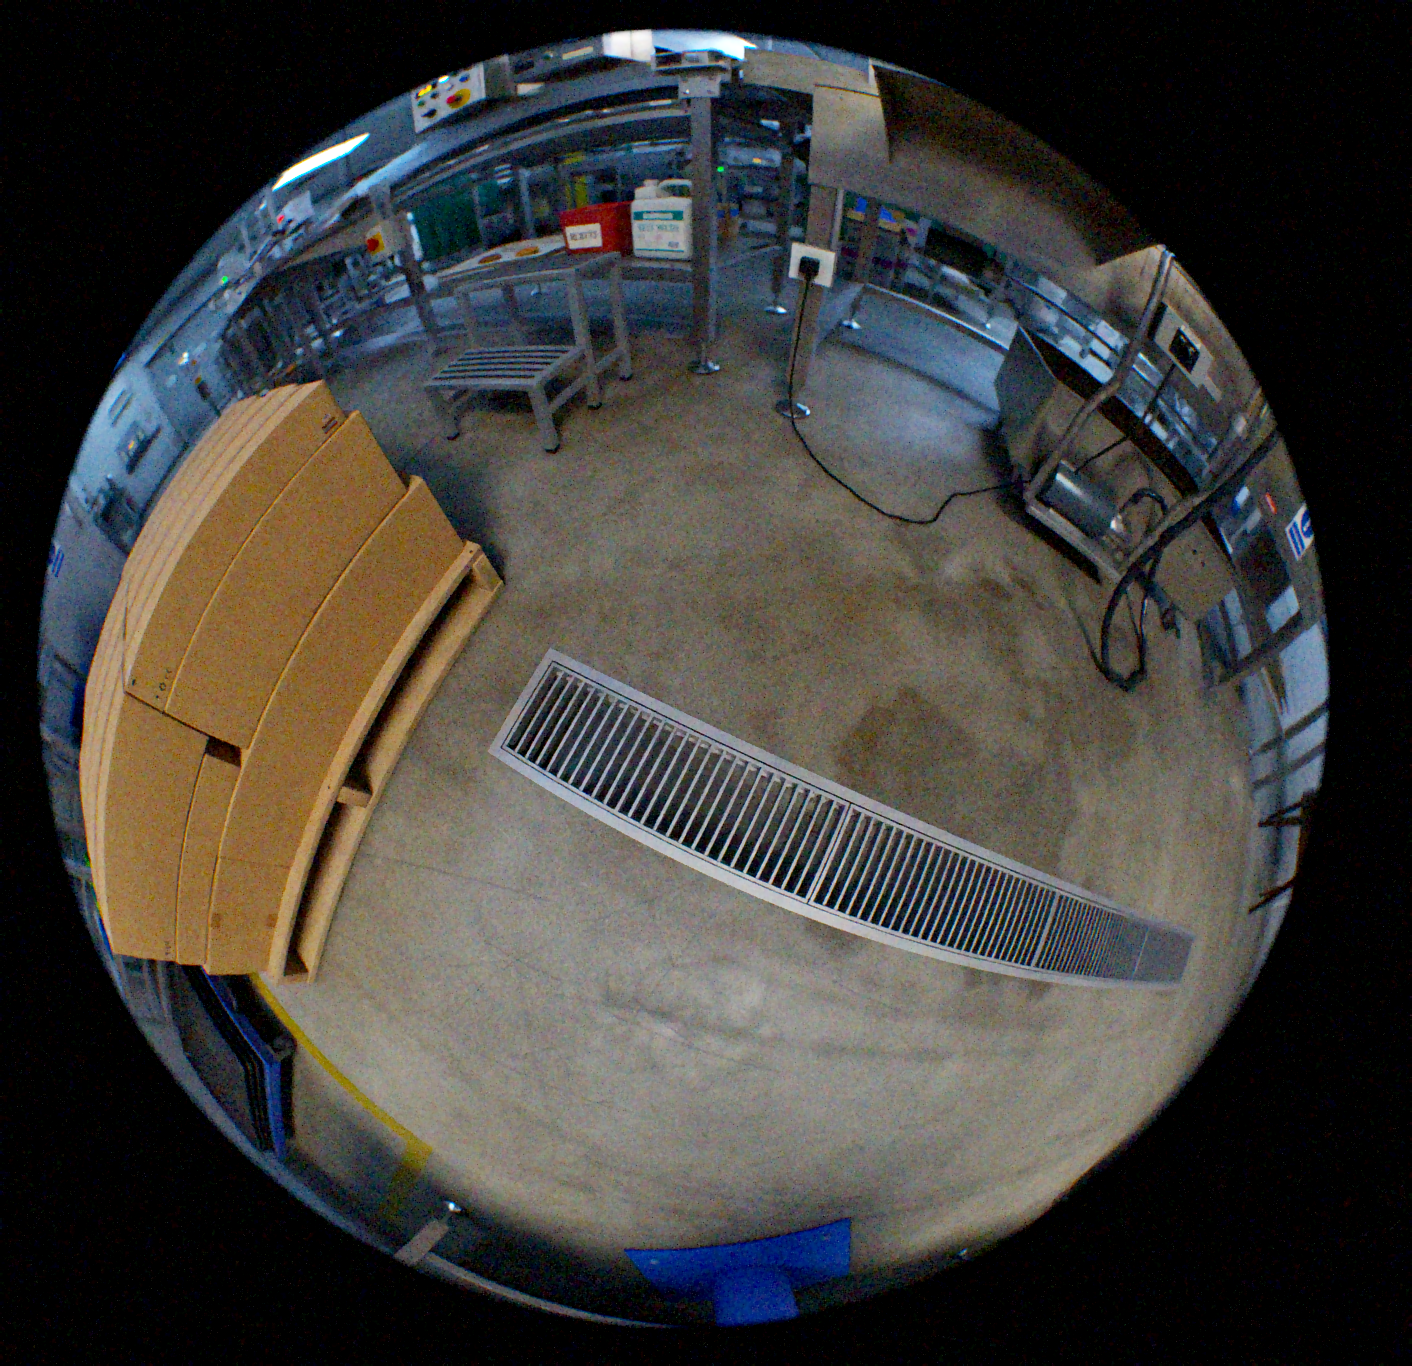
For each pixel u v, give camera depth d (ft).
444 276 2.787
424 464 2.903
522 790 1.945
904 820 1.851
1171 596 1.944
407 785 1.942
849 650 2.189
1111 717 1.981
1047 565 2.455
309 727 1.396
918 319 4.393
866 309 4.305
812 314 2.075
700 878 1.794
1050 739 1.959
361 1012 1.398
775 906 1.735
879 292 3.232
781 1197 0.956
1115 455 1.607
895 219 3.512
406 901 1.708
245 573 0.872
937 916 1.658
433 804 1.909
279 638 1.126
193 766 0.765
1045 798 1.829
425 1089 1.237
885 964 1.587
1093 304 0.733
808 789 1.950
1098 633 2.235
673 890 1.775
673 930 1.705
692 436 2.842
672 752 2.408
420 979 1.544
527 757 2.008
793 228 8.210
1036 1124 0.799
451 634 2.192
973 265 1.744
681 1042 1.483
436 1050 1.374
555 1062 1.417
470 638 2.253
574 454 2.799
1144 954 1.226
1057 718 2.005
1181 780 1.706
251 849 1.090
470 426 3.063
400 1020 1.422
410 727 2.009
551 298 4.468
